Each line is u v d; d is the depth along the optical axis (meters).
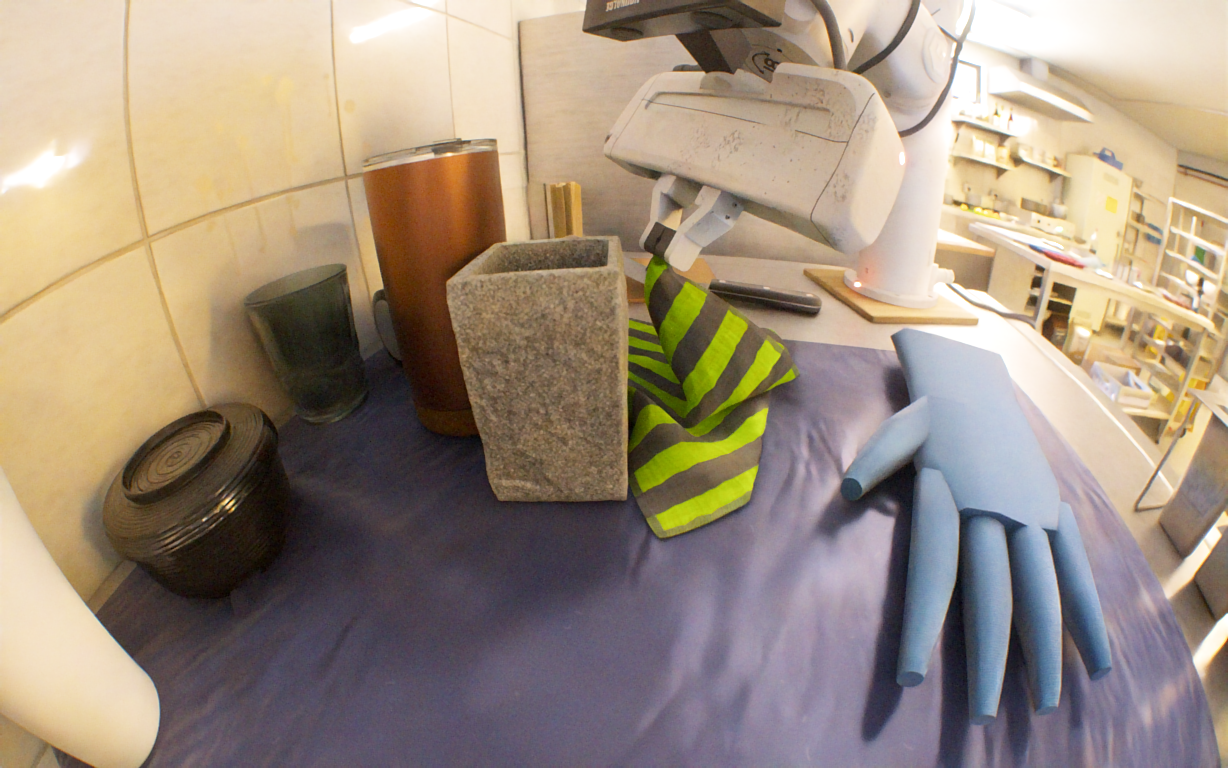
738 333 0.247
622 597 0.162
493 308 0.158
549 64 0.590
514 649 0.142
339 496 0.205
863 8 0.157
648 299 0.249
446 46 0.416
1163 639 0.064
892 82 0.206
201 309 0.214
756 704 0.118
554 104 0.626
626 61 0.565
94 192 0.114
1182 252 1.782
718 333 0.242
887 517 0.183
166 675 0.099
